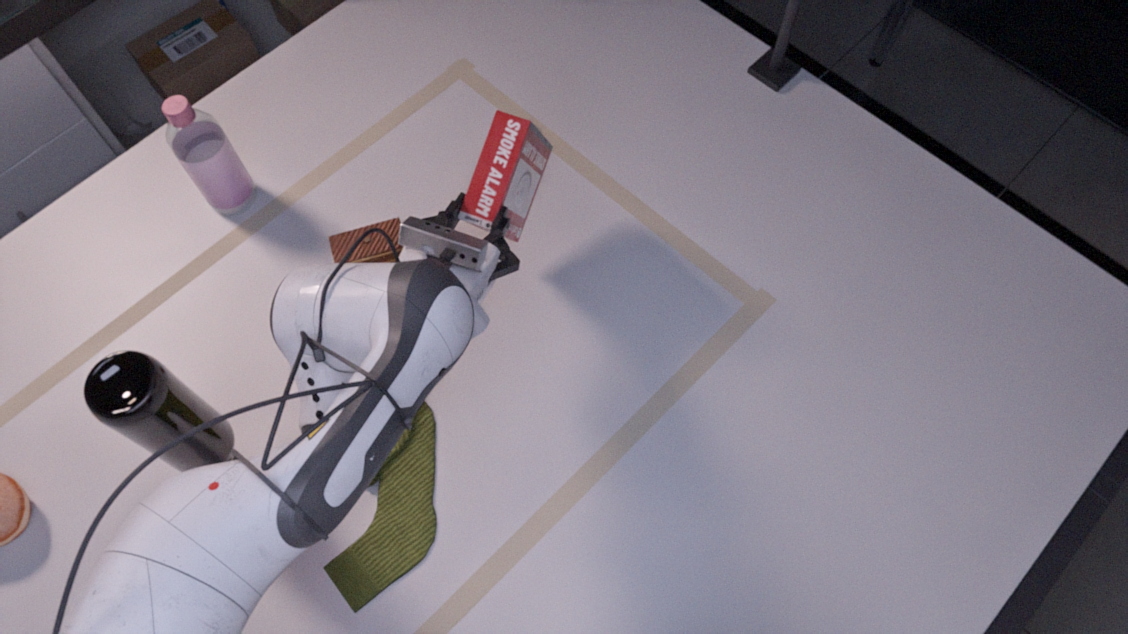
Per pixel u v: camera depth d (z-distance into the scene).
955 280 1.122
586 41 1.314
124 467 1.022
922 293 1.114
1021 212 2.187
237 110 1.262
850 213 1.170
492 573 0.963
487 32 1.325
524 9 1.345
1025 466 1.010
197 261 1.148
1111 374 1.061
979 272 1.127
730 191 1.188
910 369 1.067
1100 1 2.100
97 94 1.614
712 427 1.036
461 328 0.682
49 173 1.366
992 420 1.036
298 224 1.172
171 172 1.214
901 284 1.120
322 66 1.298
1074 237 2.152
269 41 1.757
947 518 0.984
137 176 1.212
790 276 1.127
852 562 0.963
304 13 1.654
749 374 1.066
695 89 1.270
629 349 1.083
